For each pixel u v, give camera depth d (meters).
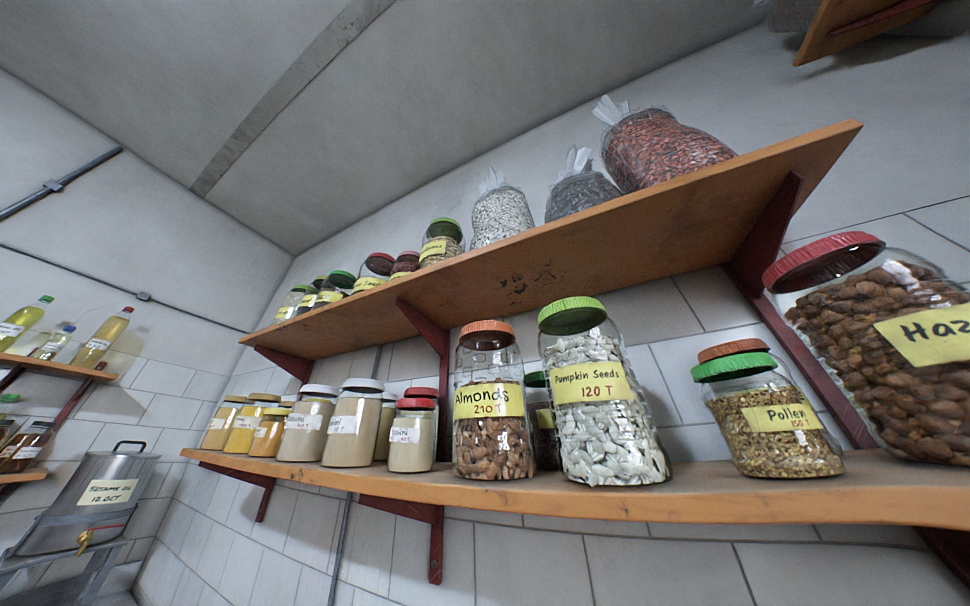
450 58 0.865
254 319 1.456
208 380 1.176
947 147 0.345
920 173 0.347
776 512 0.133
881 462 0.170
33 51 0.732
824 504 0.125
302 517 0.580
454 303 0.543
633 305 0.482
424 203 1.199
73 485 0.624
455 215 0.995
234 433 0.530
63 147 0.867
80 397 0.782
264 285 1.562
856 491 0.121
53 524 0.568
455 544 0.407
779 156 0.253
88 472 0.649
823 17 0.451
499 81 0.930
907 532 0.210
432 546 0.410
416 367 0.667
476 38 0.817
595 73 0.903
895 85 0.434
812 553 0.232
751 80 0.633
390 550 0.449
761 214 0.326
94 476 0.650
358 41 0.812
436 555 0.399
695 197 0.306
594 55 0.855
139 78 0.833
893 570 0.203
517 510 0.200
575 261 0.420
